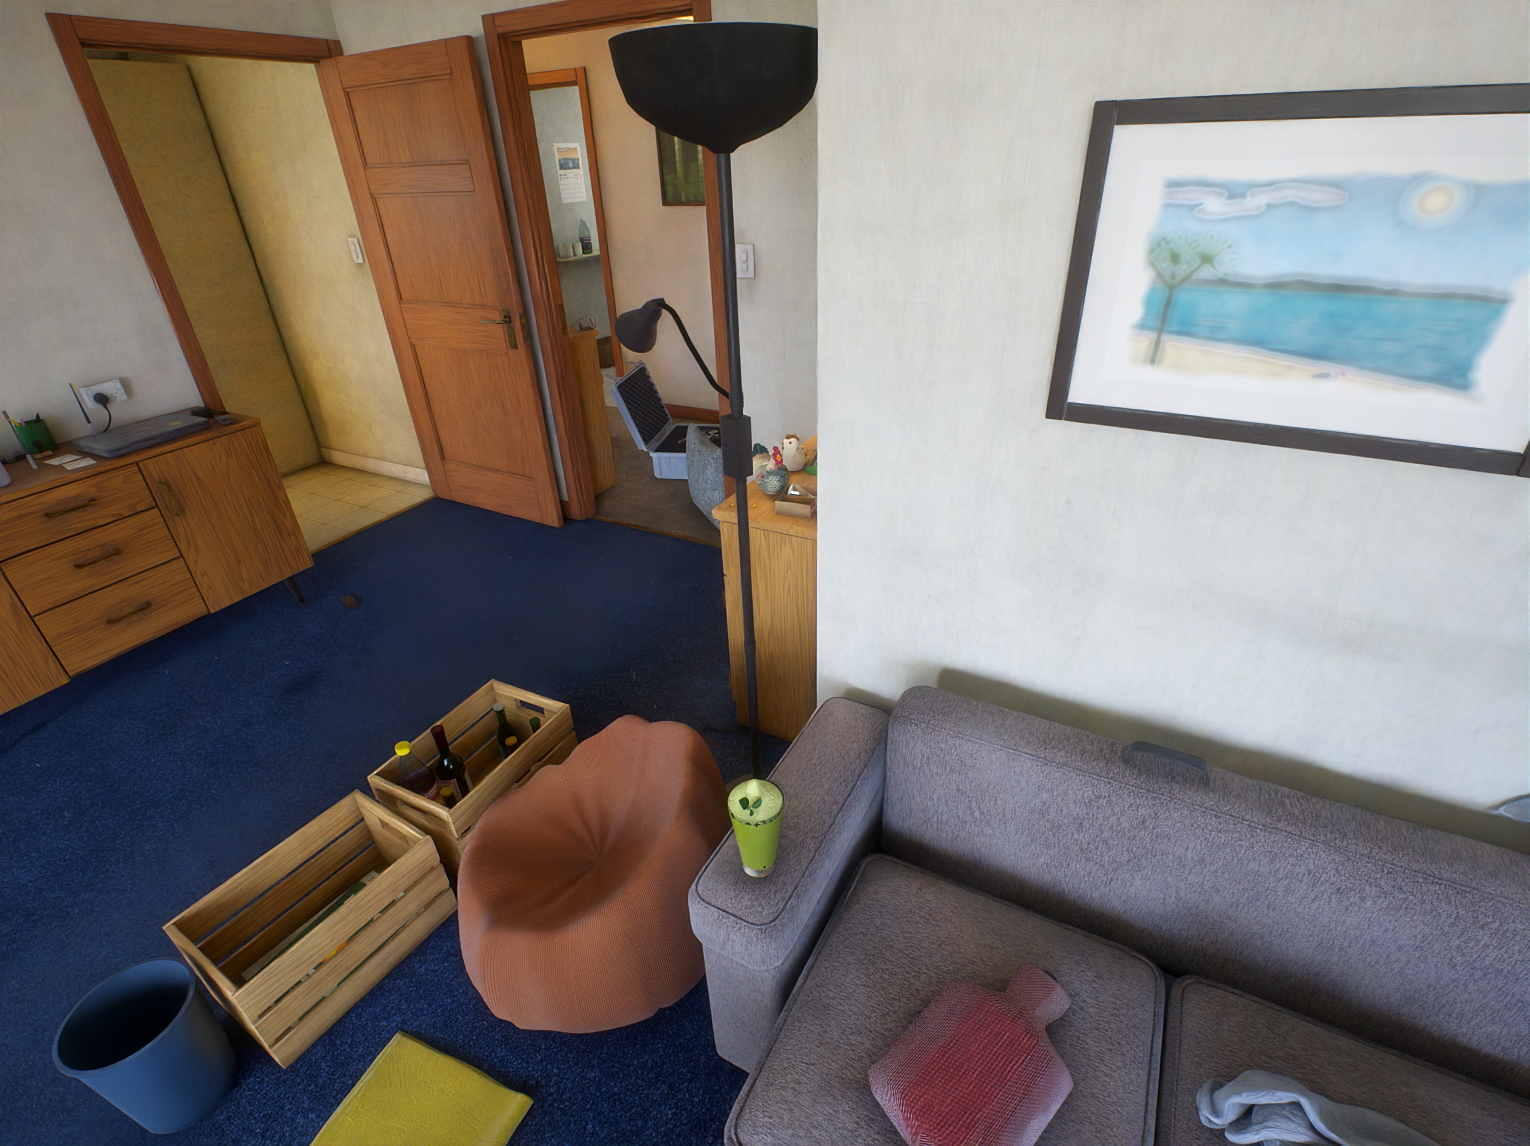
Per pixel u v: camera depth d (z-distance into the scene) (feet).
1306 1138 2.827
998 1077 3.167
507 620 9.583
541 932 4.550
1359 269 2.903
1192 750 4.251
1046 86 3.139
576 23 8.342
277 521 9.339
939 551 4.445
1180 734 4.241
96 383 8.535
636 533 11.691
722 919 3.717
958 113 3.342
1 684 7.243
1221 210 3.028
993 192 3.423
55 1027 5.098
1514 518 3.047
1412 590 3.350
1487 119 2.545
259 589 9.320
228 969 5.277
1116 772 3.844
